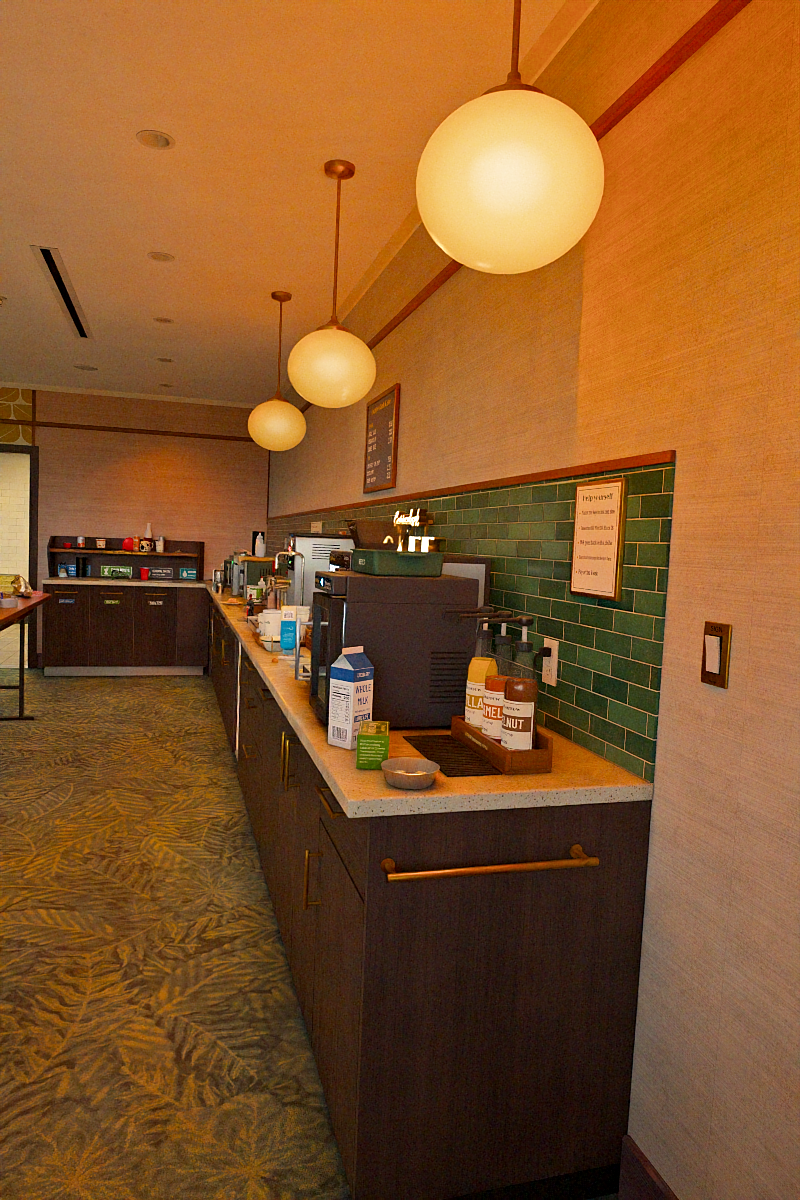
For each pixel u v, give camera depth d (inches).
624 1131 64.32
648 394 64.26
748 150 53.35
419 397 124.83
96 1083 75.57
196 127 102.46
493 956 59.57
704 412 57.38
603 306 71.35
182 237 140.99
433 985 58.37
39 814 146.49
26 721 216.47
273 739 108.53
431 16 78.80
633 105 66.61
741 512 53.41
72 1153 66.82
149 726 217.13
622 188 68.62
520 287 88.80
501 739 65.14
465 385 105.07
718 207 56.27
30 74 91.70
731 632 54.00
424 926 57.77
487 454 97.17
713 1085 54.67
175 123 101.65
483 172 48.37
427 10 77.93
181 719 227.03
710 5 57.44
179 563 311.73
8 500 428.84
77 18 81.23
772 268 51.01
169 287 170.08
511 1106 61.11
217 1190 63.73
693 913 57.29
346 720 68.46
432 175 50.68
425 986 58.20
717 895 54.83
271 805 109.13
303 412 236.95
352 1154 59.03
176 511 310.63
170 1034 83.63
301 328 198.96
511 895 59.57
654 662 62.03
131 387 289.88
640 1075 63.09
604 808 61.22
